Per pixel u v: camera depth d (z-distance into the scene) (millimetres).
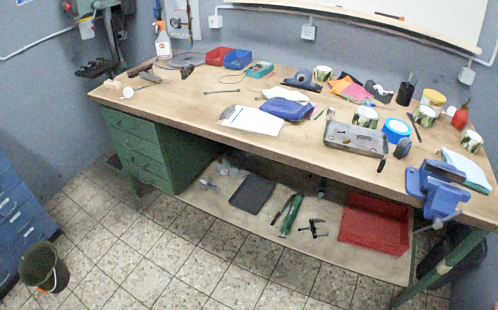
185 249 1487
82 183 1899
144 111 1028
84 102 1850
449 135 891
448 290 1133
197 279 1335
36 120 1475
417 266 1291
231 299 1246
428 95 939
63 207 1687
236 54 1439
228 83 1203
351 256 1212
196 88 1175
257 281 1330
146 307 1179
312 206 1486
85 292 1195
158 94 1142
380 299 1182
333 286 1281
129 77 1324
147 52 1897
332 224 1379
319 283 1303
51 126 1615
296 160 793
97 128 2062
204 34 1562
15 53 1144
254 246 1510
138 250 1462
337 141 845
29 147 1469
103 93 1192
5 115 1222
